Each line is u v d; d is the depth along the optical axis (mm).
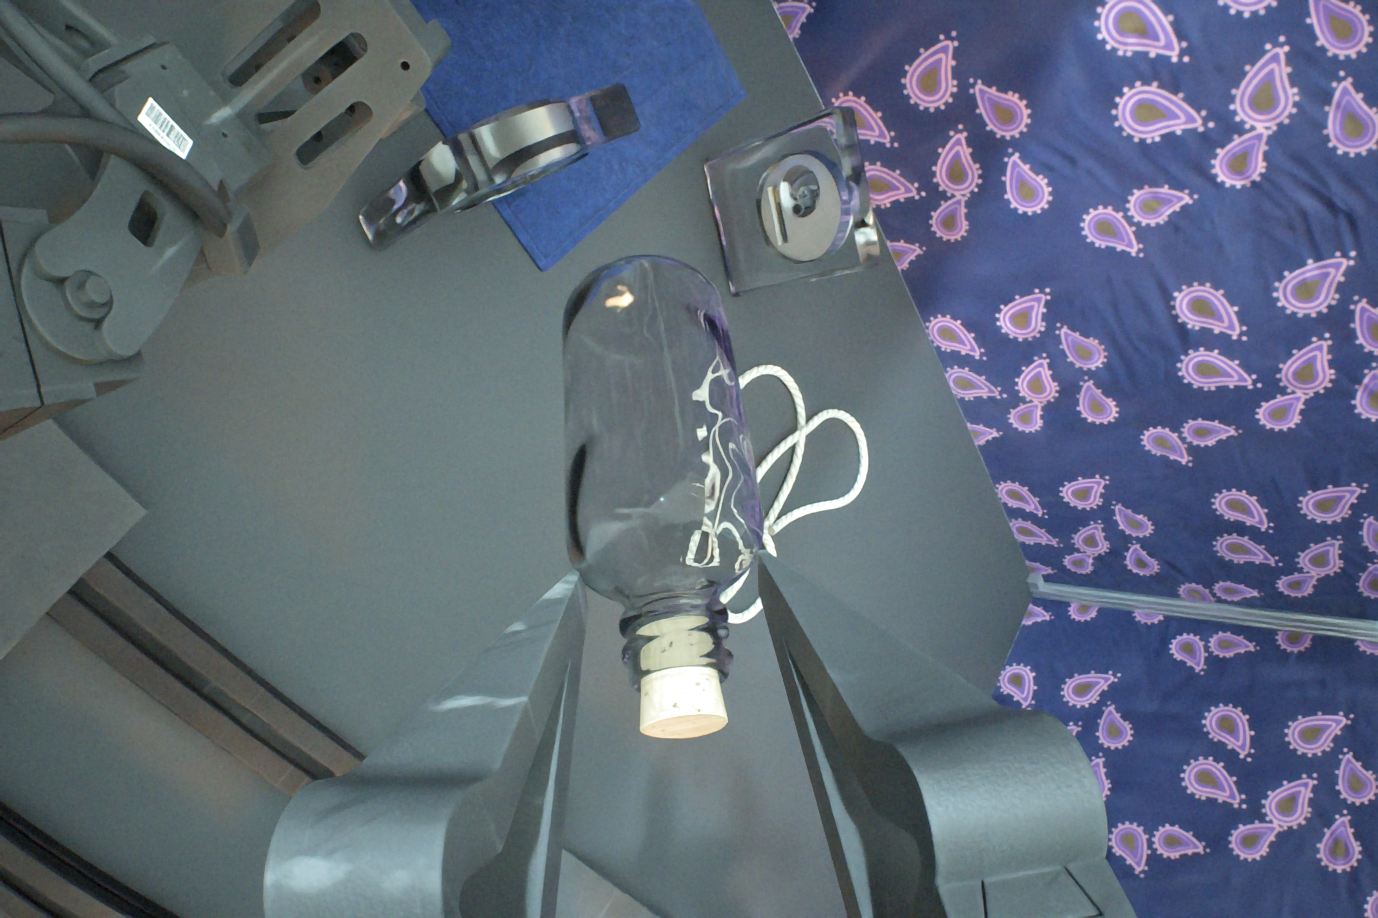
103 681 368
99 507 332
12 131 100
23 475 309
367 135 210
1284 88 514
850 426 809
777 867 752
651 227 617
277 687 432
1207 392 748
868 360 832
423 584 494
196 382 398
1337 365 641
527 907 103
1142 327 741
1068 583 1108
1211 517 860
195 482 400
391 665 480
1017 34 607
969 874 72
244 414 417
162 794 387
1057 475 962
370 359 466
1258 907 691
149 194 151
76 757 357
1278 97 521
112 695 371
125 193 143
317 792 77
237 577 416
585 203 568
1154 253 678
